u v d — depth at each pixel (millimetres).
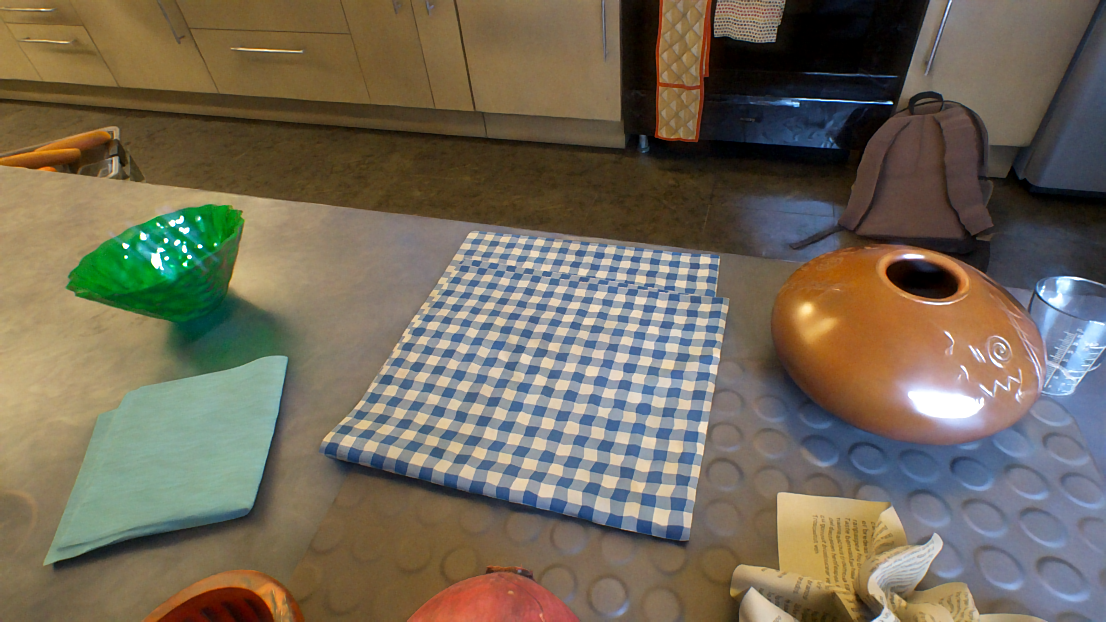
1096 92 1690
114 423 343
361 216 495
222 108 2905
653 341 356
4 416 358
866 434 303
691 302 382
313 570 271
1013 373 261
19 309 434
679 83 2026
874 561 215
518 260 432
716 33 1890
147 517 292
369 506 293
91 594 274
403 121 2641
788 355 297
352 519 288
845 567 254
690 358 343
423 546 276
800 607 231
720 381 335
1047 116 1855
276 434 333
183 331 404
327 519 289
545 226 2050
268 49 2524
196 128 2865
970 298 270
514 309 388
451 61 2310
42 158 1837
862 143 2052
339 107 2694
